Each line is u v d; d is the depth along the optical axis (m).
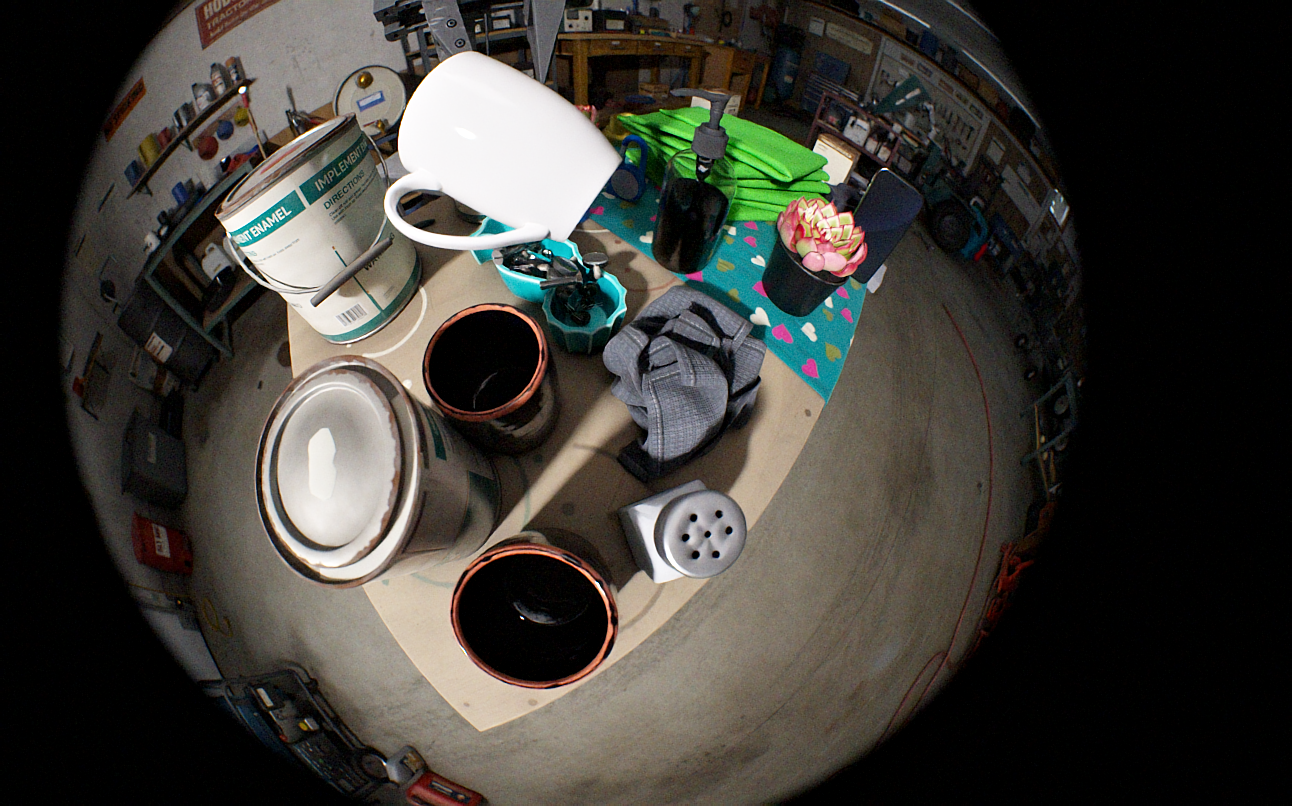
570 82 2.160
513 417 0.148
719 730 0.291
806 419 0.212
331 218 0.180
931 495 0.585
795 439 0.204
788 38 2.783
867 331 1.100
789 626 0.498
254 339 1.194
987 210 1.435
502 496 0.195
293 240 0.163
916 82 0.973
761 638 0.498
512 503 0.192
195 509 0.561
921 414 0.812
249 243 0.143
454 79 0.103
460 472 0.132
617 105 2.197
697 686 0.434
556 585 0.150
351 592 0.594
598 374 0.248
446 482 0.113
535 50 0.134
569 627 0.130
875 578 0.491
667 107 2.326
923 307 1.179
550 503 0.192
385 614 0.134
